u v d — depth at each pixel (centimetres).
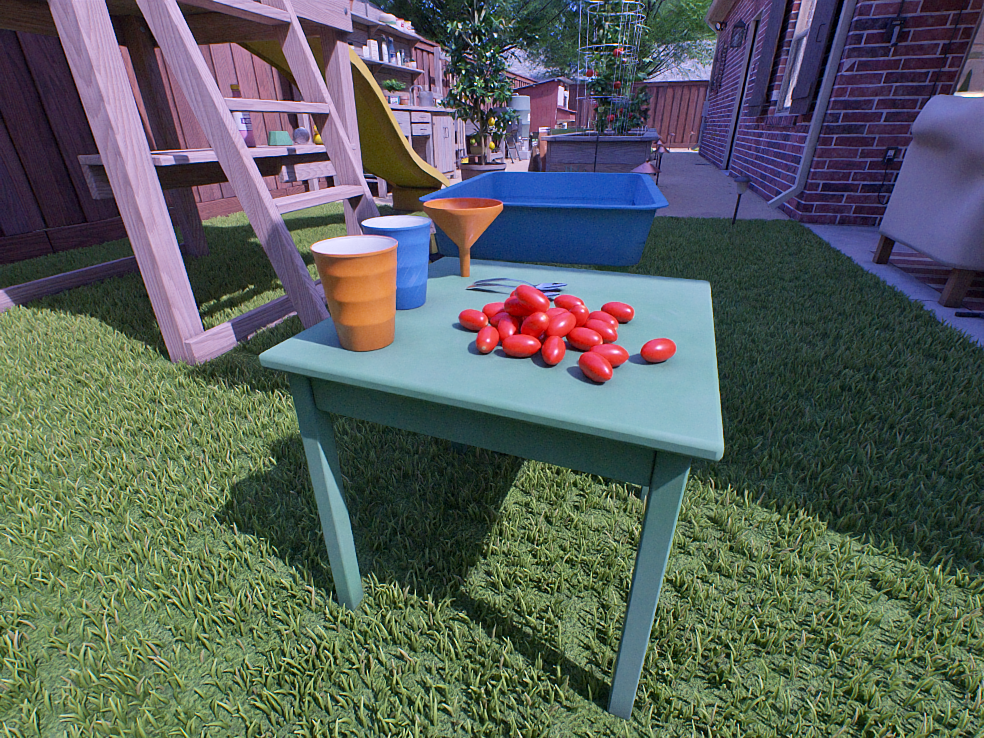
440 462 106.6
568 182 160.9
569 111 1126.5
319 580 81.5
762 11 638.0
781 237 314.9
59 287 220.9
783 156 431.1
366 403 55.4
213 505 97.9
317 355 54.8
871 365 151.5
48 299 211.9
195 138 374.6
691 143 1475.9
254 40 222.9
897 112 320.8
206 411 130.3
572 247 102.1
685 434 40.2
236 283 228.3
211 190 394.7
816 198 355.6
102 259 283.2
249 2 138.1
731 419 123.6
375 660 66.0
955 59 301.6
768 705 62.8
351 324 53.4
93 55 117.0
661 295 72.9
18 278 240.7
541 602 77.3
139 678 67.2
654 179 664.1
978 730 59.8
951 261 192.9
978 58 303.7
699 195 512.9
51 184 288.3
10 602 78.2
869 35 308.7
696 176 696.6
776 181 443.2
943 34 298.4
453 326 62.3
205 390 140.3
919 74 309.6
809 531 90.1
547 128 533.2
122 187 131.4
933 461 105.8
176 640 72.1
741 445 111.2
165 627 74.0
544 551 83.7
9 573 82.2
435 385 48.2
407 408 53.3
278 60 267.5
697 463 108.6
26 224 279.0
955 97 208.2
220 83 389.5
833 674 66.9
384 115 318.3
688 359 53.0
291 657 69.7
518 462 109.5
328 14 191.2
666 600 77.5
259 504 98.0
